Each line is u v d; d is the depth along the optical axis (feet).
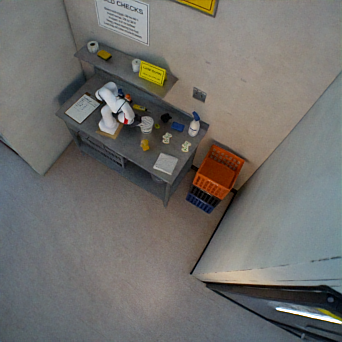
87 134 7.270
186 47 5.386
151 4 4.840
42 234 8.752
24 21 5.309
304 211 2.582
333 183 2.242
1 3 4.581
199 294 8.402
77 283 8.206
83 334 7.546
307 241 2.136
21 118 7.023
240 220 5.817
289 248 2.425
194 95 6.585
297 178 3.437
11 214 8.916
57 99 8.094
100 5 5.508
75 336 7.492
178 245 9.035
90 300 8.023
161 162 6.997
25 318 7.534
